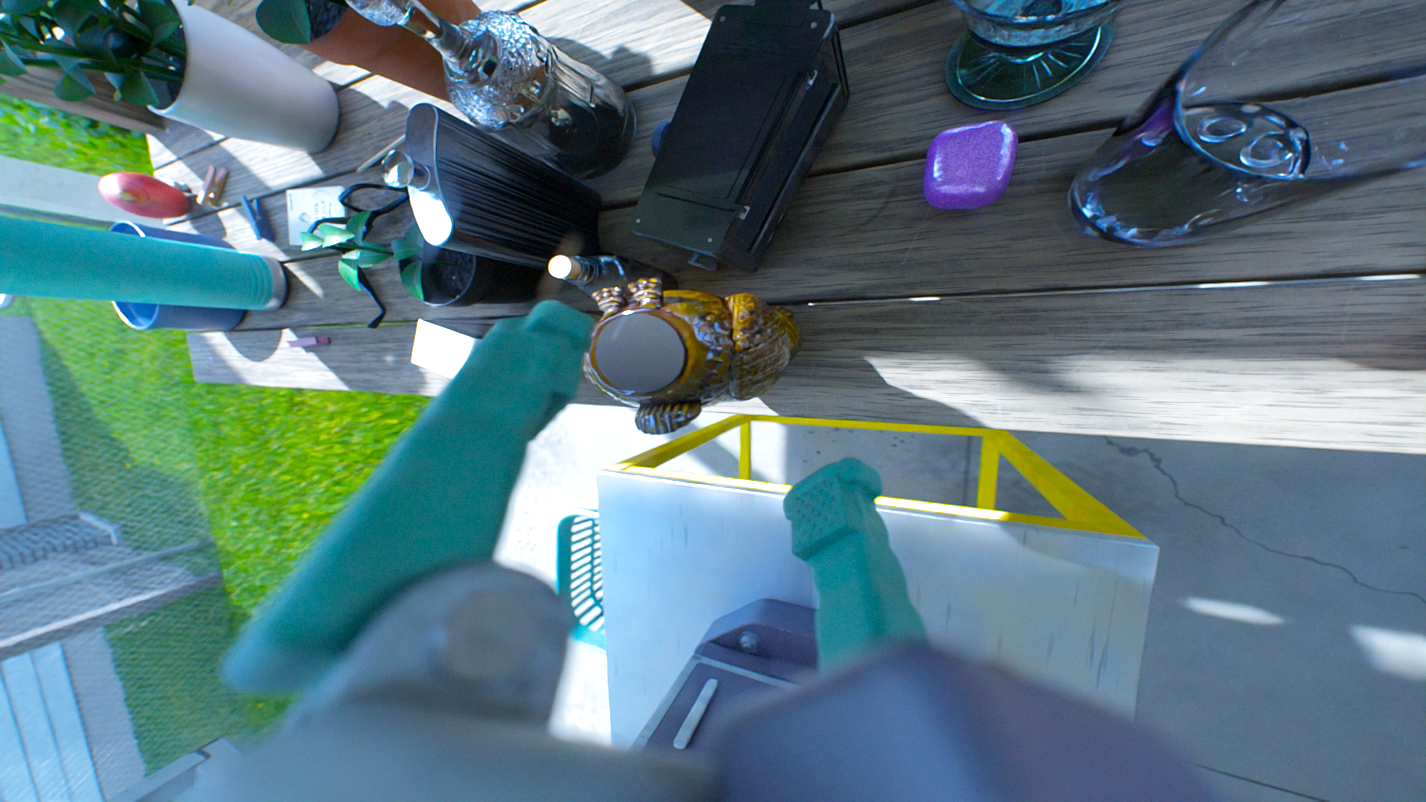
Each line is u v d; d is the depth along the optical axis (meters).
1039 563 0.350
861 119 0.248
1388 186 0.175
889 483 1.085
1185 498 0.860
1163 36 0.194
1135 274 0.209
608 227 0.326
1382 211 0.176
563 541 1.240
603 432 1.431
